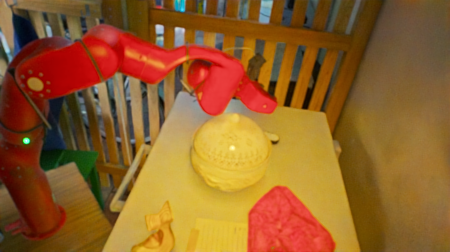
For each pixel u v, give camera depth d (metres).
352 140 1.169
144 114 2.571
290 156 1.006
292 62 1.255
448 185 0.620
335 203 0.862
